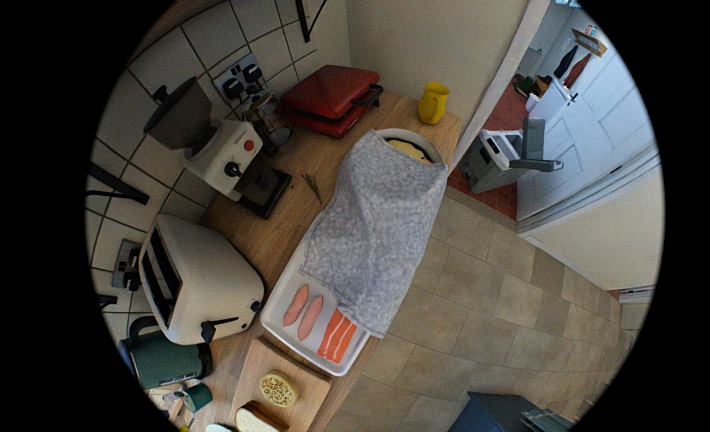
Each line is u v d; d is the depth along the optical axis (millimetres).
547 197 958
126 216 135
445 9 322
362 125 478
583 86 522
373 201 310
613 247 560
